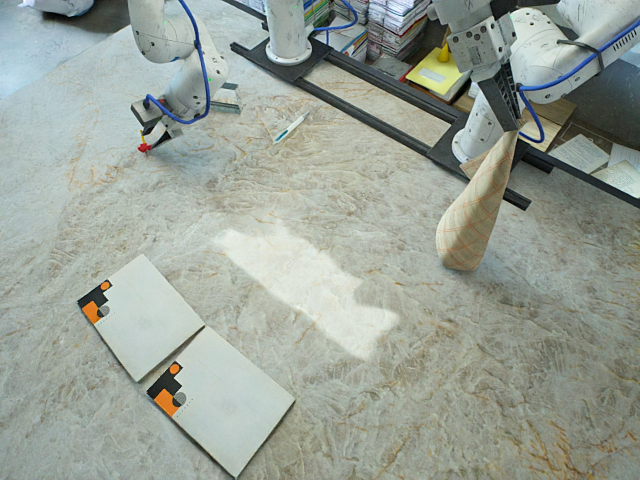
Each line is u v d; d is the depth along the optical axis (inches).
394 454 25.74
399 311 30.51
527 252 33.04
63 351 29.01
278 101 41.92
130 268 31.67
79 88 42.91
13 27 106.09
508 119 21.63
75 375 28.18
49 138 39.33
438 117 40.55
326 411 27.01
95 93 42.53
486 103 31.39
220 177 36.92
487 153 26.68
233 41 46.93
